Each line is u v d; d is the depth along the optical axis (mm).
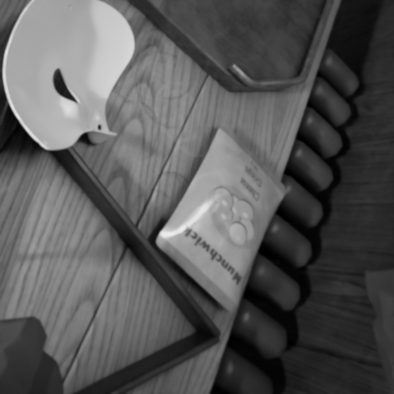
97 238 472
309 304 682
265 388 587
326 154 762
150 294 488
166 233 490
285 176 694
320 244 731
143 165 517
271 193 566
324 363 614
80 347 443
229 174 531
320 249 725
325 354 621
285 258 671
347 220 721
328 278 685
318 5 695
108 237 478
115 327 462
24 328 71
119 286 473
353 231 702
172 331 492
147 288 488
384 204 696
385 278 61
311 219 697
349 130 832
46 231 448
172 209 523
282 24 645
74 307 446
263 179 564
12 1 480
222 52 577
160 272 473
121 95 521
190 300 475
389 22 928
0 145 413
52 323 433
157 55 558
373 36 938
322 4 700
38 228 445
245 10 614
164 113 545
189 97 569
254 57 604
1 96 447
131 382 427
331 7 691
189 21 561
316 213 699
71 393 428
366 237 680
